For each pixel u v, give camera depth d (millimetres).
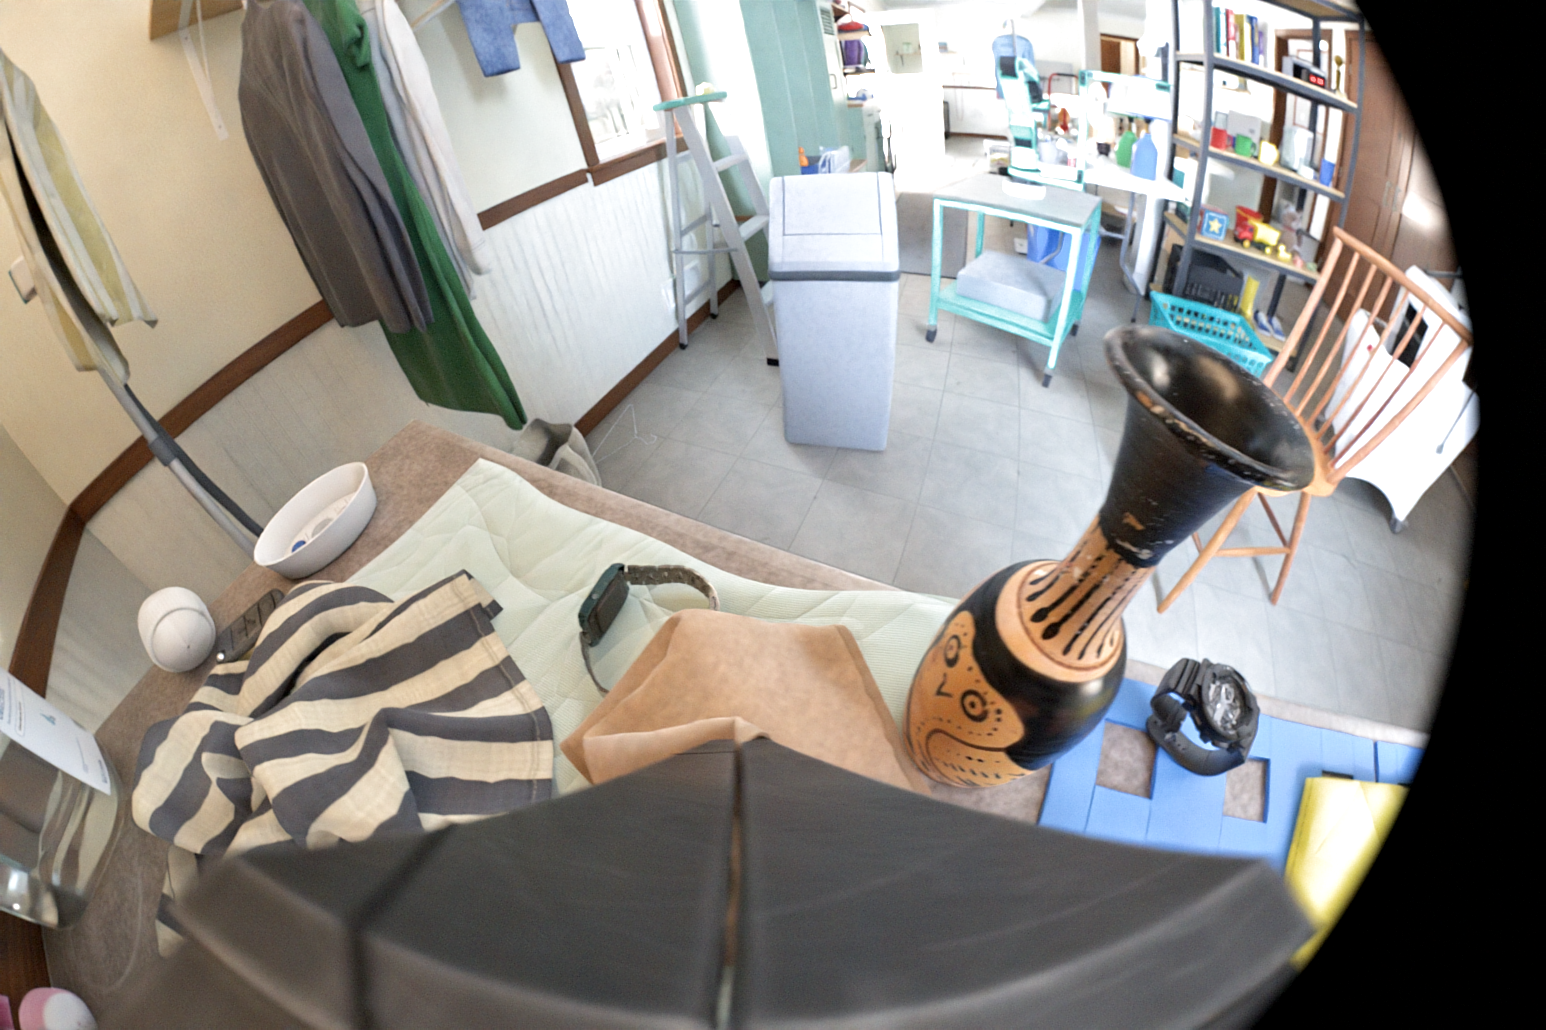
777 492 1430
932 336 1772
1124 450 58
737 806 73
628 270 1902
